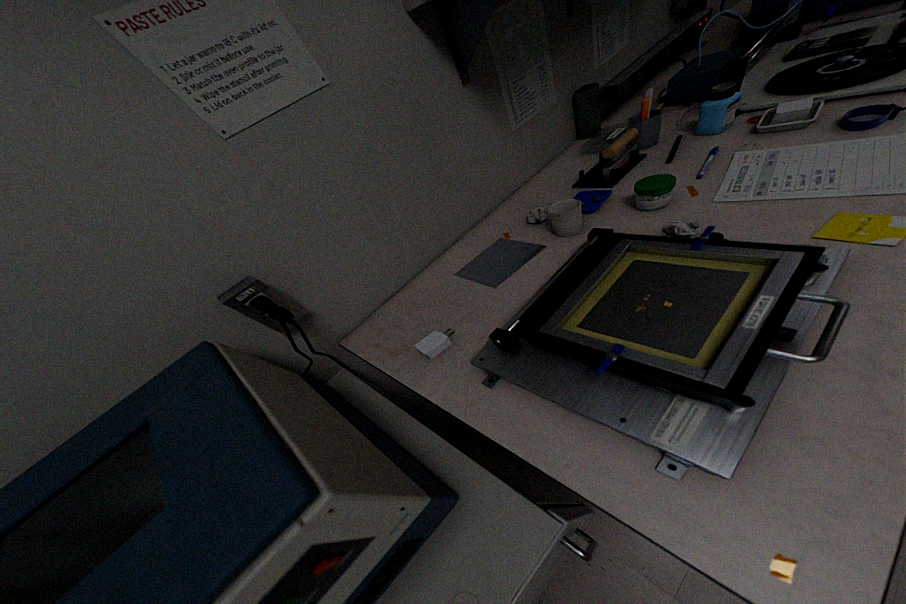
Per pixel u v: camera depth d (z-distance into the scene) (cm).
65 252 37.9
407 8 50.7
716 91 65.9
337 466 27.6
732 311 35.7
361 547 28.1
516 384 44.5
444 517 39.1
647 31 99.6
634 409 35.8
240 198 47.2
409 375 55.2
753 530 27.5
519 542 36.3
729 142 67.7
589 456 36.2
